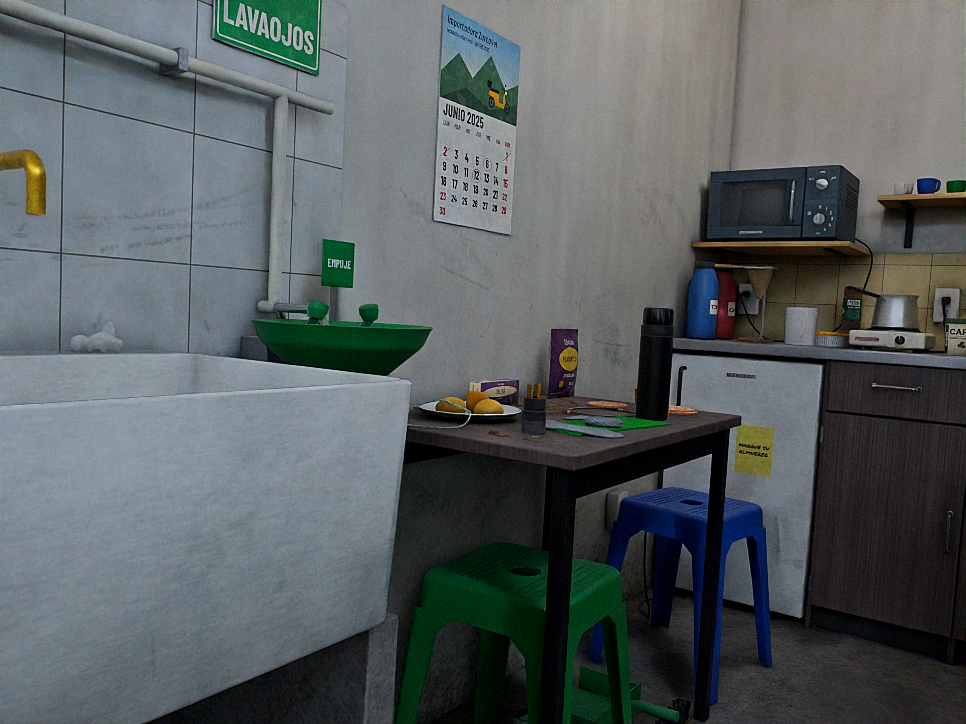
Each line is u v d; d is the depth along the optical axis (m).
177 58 1.156
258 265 1.360
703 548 2.066
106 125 1.127
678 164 2.798
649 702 2.035
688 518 2.102
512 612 1.428
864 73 2.935
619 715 1.679
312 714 0.969
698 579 2.070
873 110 2.921
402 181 1.648
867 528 2.464
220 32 1.257
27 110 1.041
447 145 1.751
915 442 2.383
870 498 2.457
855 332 2.588
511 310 2.017
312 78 1.423
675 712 1.812
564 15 2.107
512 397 1.896
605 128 2.342
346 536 0.849
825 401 2.541
